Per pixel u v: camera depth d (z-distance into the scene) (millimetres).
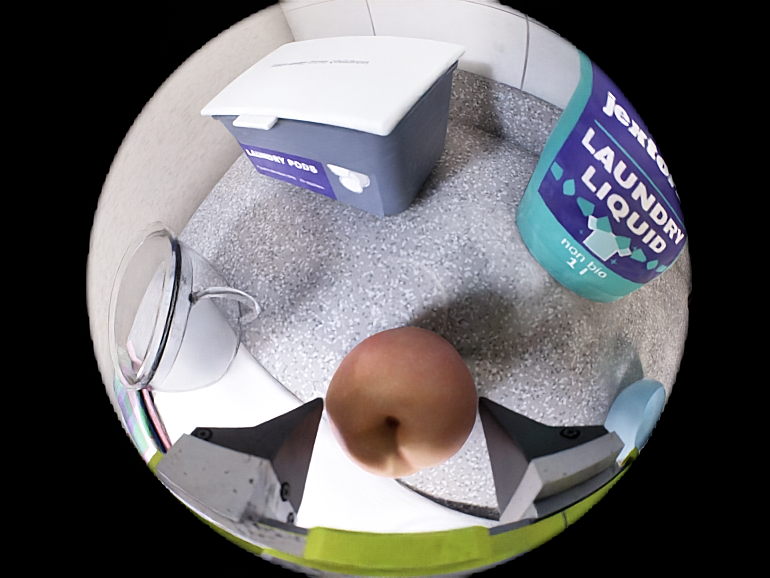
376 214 203
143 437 162
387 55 132
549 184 129
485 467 147
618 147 70
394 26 168
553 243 152
